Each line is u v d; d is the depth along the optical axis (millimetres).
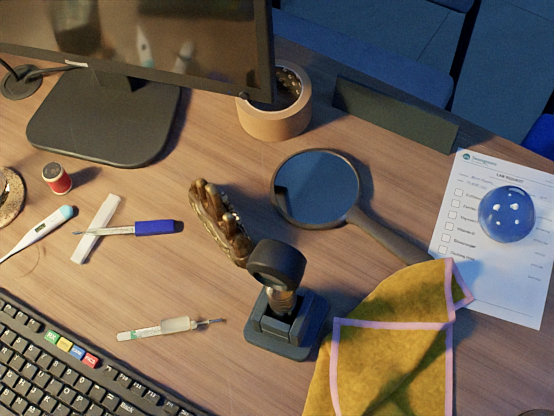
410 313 732
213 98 898
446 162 830
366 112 856
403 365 703
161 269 784
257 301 745
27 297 776
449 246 774
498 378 699
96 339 747
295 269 580
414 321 728
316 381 701
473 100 1784
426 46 1884
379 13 1952
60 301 771
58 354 727
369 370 697
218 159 851
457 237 779
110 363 720
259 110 822
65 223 820
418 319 728
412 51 1876
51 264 795
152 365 729
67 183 831
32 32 752
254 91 730
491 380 699
